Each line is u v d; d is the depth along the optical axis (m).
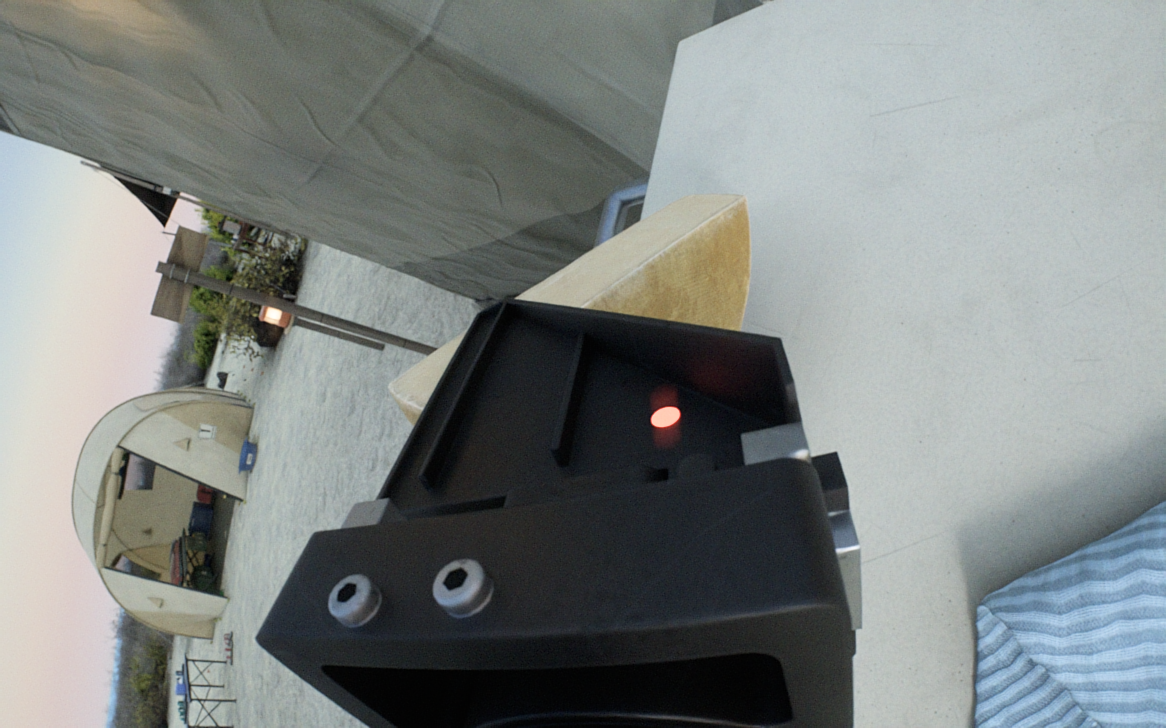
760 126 0.255
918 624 0.152
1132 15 0.130
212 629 5.798
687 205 0.199
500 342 0.137
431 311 2.545
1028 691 0.119
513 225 1.102
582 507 0.062
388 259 1.621
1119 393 0.124
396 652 0.057
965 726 0.131
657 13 0.750
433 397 0.122
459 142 0.807
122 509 6.822
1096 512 0.122
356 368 3.226
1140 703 0.090
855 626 0.077
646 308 0.166
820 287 0.212
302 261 5.765
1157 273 0.120
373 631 0.056
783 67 0.252
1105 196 0.134
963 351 0.164
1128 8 0.131
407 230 1.254
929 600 0.152
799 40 0.247
